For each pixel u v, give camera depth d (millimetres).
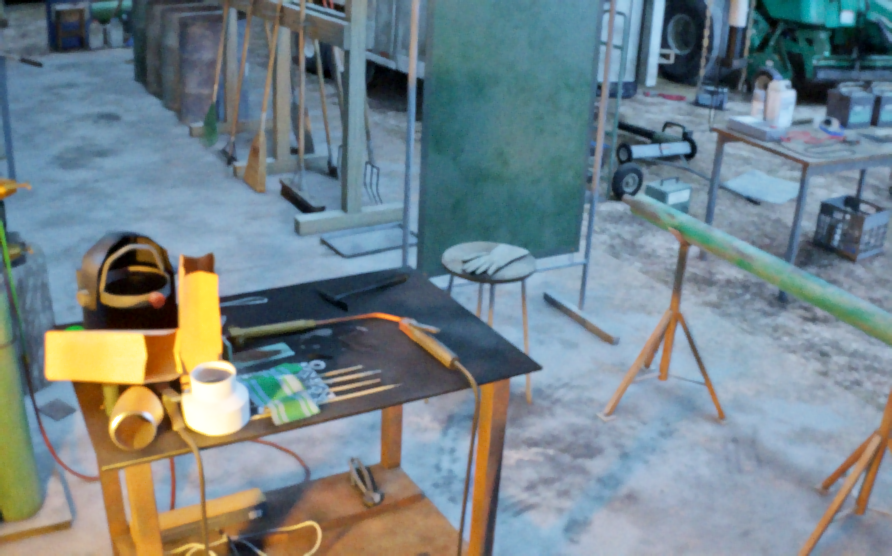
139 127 7125
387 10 7531
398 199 5721
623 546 2766
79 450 3057
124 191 5643
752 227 5624
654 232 5424
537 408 3511
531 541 2776
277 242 4956
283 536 2391
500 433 2186
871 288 4808
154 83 8204
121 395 1882
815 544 2676
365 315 2273
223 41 6418
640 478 3107
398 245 4944
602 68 7495
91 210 5297
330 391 1953
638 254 5075
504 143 3662
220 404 1761
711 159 7081
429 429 3339
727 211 5888
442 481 3046
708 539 2804
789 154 4341
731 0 5518
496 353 2155
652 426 3423
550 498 2985
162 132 6998
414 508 2581
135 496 1750
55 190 5616
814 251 5294
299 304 2344
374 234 5132
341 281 2491
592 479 3093
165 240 4906
